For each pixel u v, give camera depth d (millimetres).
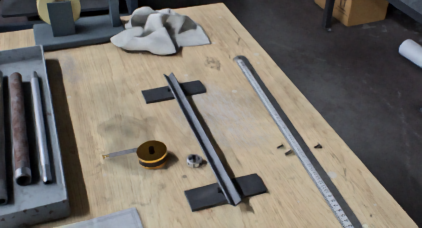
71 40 1065
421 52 2665
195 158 787
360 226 689
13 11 2719
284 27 3062
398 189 1958
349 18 3052
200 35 1129
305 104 924
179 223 689
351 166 790
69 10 1052
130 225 680
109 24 1129
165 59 1044
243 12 3220
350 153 815
